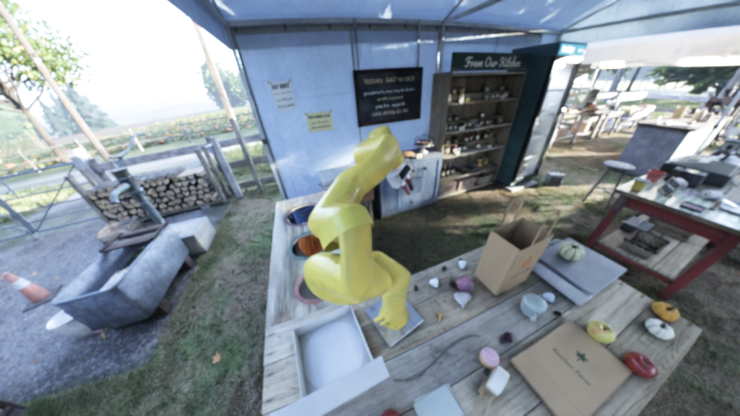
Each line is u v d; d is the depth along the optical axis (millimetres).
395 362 661
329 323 796
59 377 1212
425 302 844
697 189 1378
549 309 757
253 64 1701
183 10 864
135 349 1391
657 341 603
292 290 996
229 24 1485
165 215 3292
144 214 3037
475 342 689
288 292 987
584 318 708
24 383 1166
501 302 814
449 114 2571
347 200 420
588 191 2682
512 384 572
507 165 2997
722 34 1891
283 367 669
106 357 1338
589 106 4580
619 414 474
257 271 2024
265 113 1934
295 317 870
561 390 529
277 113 1973
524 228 835
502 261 759
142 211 2993
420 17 1951
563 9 2103
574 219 2311
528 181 3196
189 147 3181
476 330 724
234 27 1527
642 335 627
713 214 1111
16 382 1168
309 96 1998
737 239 998
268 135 2047
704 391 893
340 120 2232
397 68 2111
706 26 1541
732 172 1321
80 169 2719
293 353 708
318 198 1845
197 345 1410
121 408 1075
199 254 2334
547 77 2186
